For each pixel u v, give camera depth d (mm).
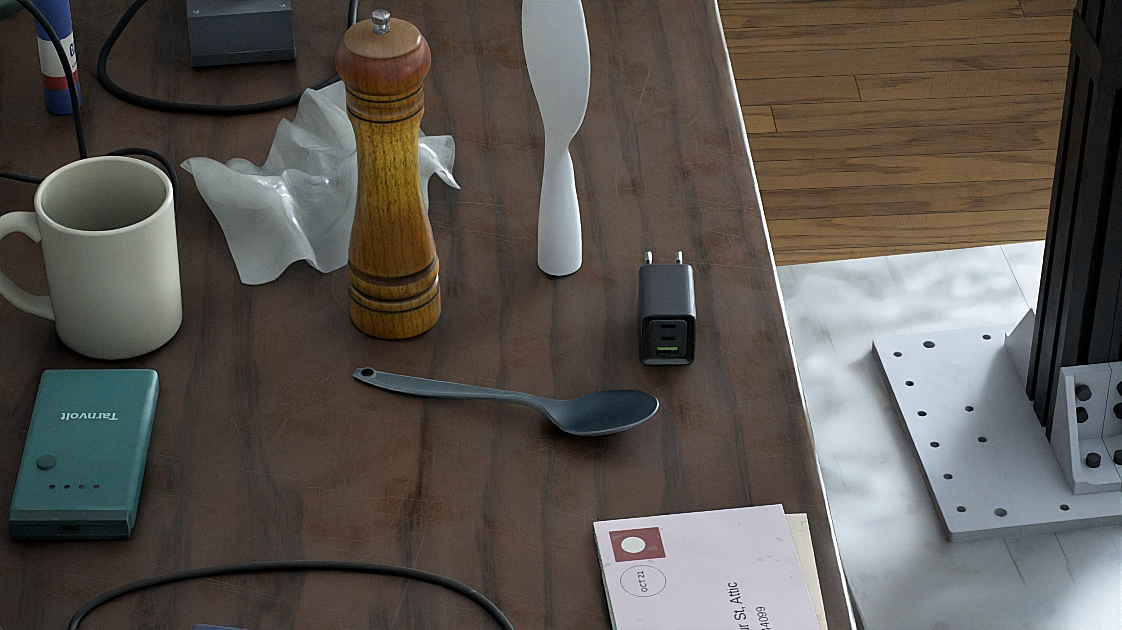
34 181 1741
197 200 1745
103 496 1493
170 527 1499
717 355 1617
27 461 1517
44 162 1779
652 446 1552
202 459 1544
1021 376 2003
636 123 1814
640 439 1557
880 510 1909
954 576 1856
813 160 3088
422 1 1938
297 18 1920
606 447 1551
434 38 1899
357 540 1490
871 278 2123
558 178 1640
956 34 3300
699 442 1554
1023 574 1857
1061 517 1888
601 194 1749
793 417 1572
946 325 2076
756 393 1589
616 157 1782
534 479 1529
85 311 1590
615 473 1533
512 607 1448
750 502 1514
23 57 1881
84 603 1451
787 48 3276
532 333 1635
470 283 1674
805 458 1543
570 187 1646
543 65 1597
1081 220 1831
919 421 1970
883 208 3013
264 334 1635
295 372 1606
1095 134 1789
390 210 1582
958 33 3302
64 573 1470
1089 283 1878
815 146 3110
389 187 1573
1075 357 1904
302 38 1899
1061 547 1879
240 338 1632
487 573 1469
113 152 1774
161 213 1571
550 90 1600
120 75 1862
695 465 1539
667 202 1742
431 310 1631
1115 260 1856
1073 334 1891
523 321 1644
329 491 1522
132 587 1456
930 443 1952
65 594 1457
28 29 1910
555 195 1646
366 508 1511
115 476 1507
